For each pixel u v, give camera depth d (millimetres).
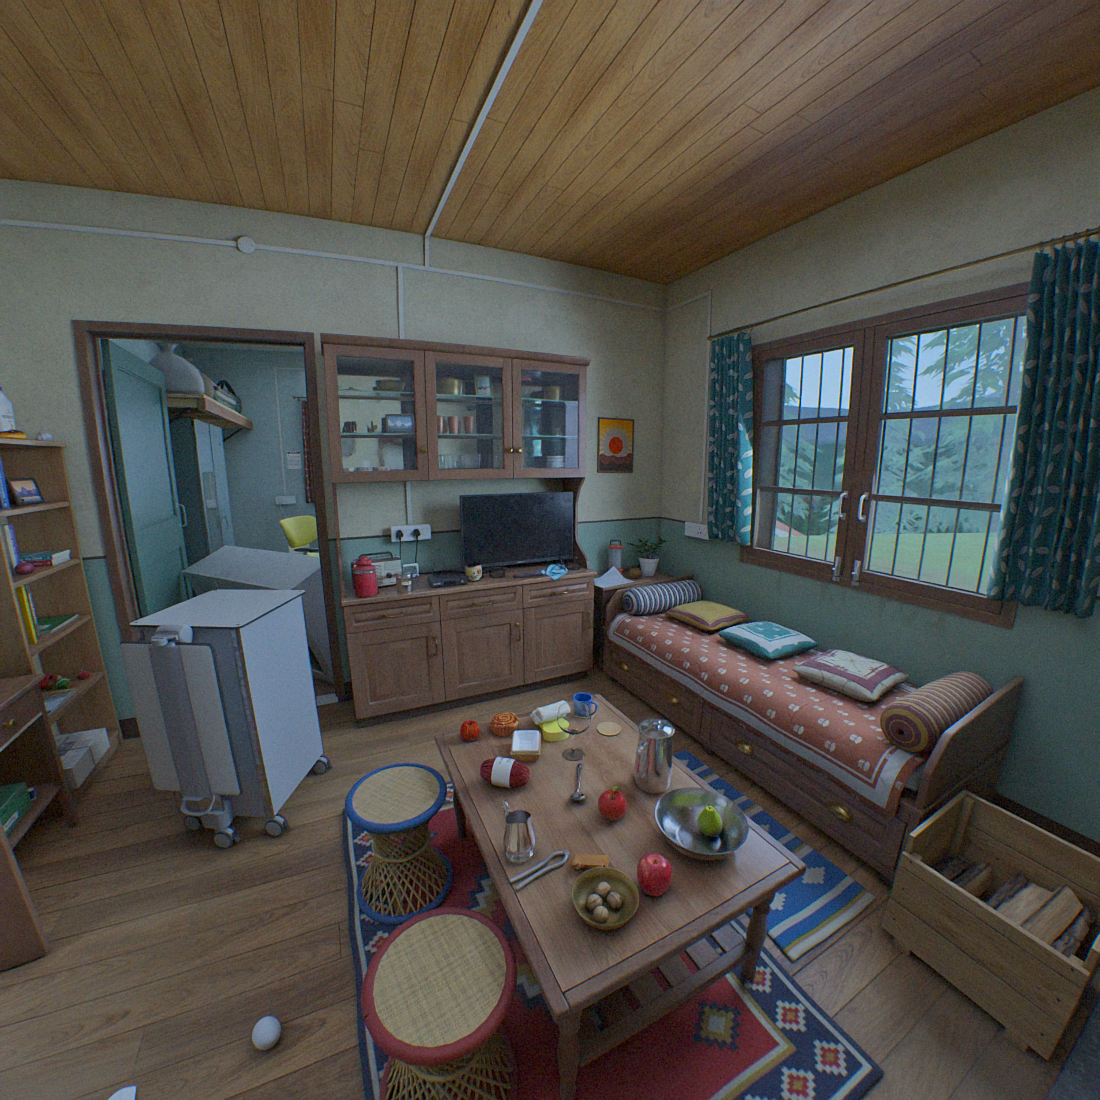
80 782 1715
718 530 2828
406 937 927
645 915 935
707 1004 1090
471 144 1654
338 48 1203
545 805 1275
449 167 1813
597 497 3204
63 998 1029
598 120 1542
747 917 1337
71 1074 878
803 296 2234
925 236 1703
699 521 3086
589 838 1154
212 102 1364
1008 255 1410
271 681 1654
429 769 1502
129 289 1888
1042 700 1509
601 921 903
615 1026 945
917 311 1767
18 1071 867
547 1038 1022
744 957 1097
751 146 1649
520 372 2513
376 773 1471
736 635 2331
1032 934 970
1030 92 1247
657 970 1183
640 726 1342
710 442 2768
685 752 2187
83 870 1417
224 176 1771
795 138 1584
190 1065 926
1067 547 1387
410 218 2222
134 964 1136
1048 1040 878
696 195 2012
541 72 1322
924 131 1481
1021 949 933
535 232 2402
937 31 1088
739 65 1270
